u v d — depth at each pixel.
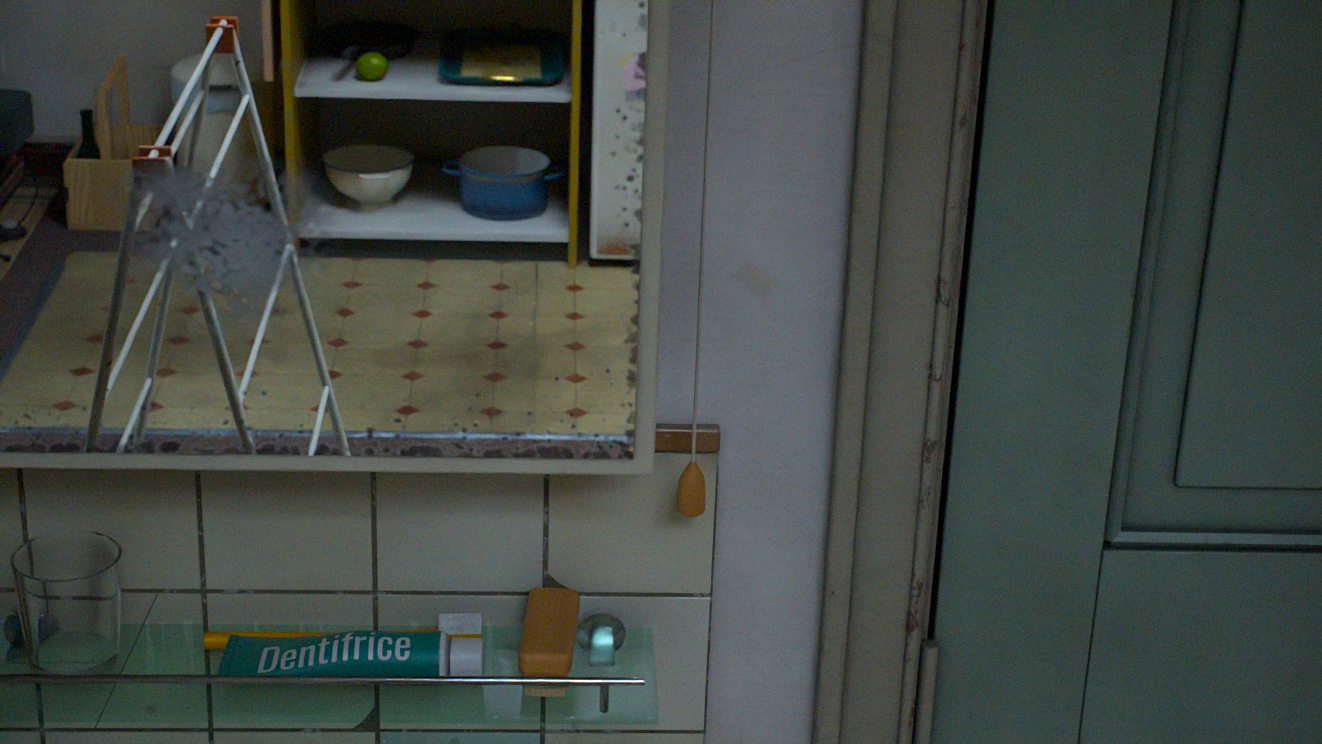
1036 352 1.454
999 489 1.493
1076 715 1.567
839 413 1.444
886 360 1.437
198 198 1.235
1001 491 1.494
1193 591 1.531
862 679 1.533
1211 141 1.413
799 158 1.393
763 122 1.383
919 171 1.387
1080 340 1.452
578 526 1.483
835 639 1.510
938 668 1.547
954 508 1.497
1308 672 1.561
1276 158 1.412
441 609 1.504
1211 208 1.432
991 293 1.436
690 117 1.380
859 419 1.445
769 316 1.436
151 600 1.492
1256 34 1.379
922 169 1.386
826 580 1.494
